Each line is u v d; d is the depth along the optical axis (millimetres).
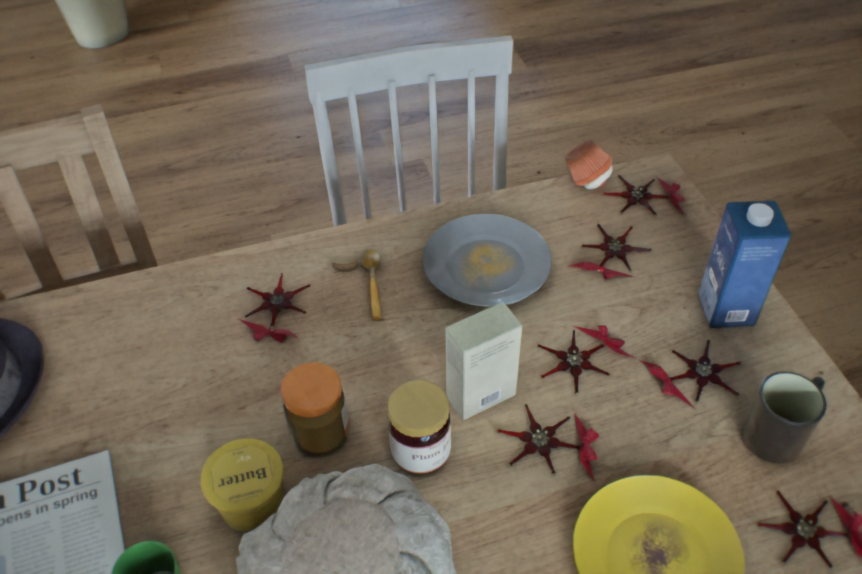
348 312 1258
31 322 1256
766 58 3044
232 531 1021
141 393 1164
